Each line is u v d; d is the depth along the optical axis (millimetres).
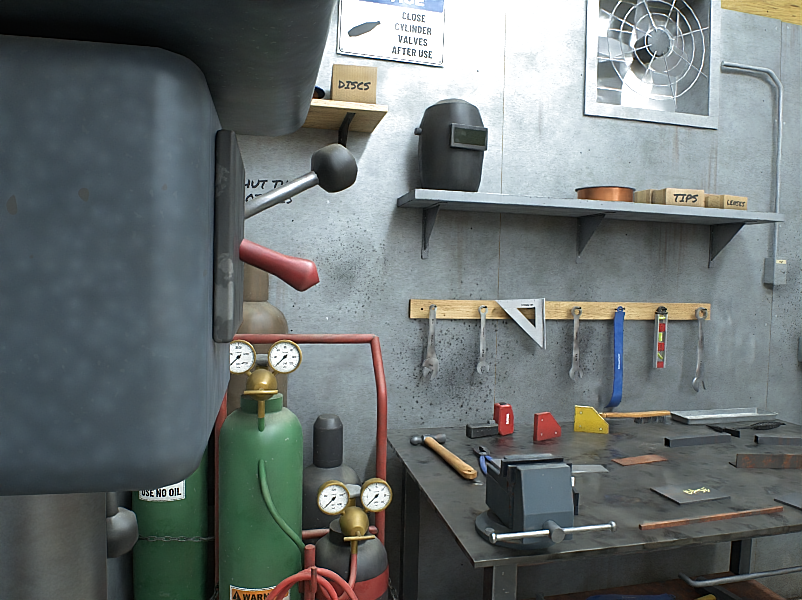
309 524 1668
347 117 1697
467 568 2040
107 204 163
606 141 2088
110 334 164
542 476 1030
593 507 1269
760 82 2234
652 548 1185
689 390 2220
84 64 160
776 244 2248
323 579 1045
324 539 1242
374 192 1902
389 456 1955
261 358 1161
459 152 1728
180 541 1559
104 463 166
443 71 1937
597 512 1242
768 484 1422
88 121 160
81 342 163
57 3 157
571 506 1030
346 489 1159
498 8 1971
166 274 168
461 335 1994
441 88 1938
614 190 1867
